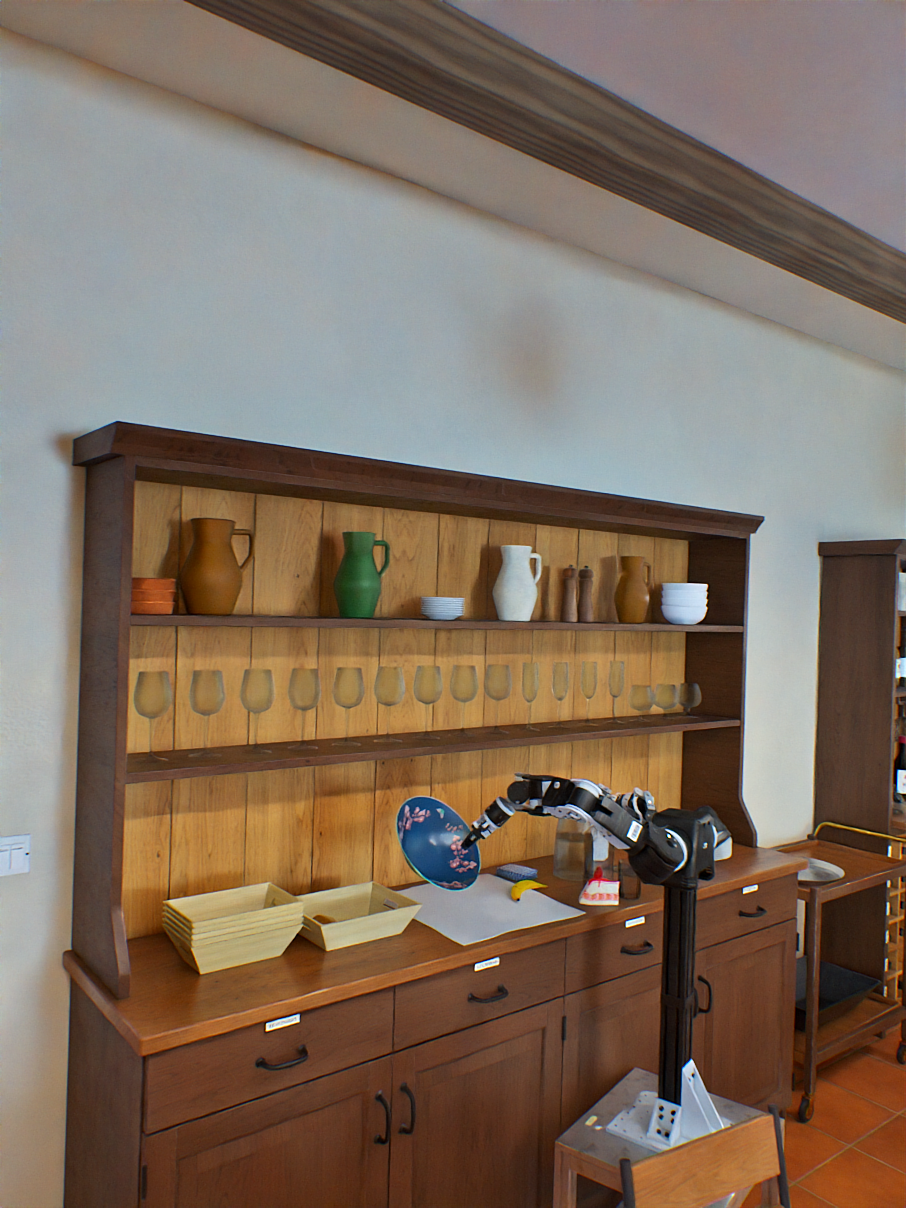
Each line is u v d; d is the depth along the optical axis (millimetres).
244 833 2327
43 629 2046
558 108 2035
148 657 2166
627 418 3234
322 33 1720
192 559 2081
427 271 2683
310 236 2442
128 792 2143
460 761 2759
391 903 2464
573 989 2398
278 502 2369
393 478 2273
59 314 2054
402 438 2639
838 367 4098
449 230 2730
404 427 2642
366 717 2548
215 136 2273
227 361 2304
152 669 2173
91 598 2029
